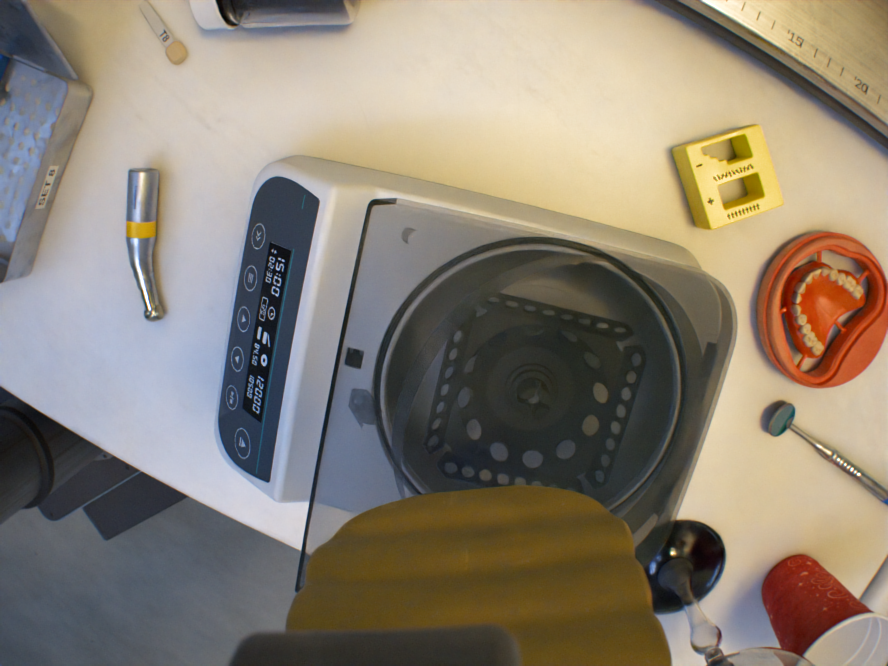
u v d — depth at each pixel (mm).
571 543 177
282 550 1428
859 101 325
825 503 423
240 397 360
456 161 391
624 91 378
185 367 423
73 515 1447
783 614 384
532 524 192
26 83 389
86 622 1515
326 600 165
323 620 157
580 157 387
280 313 333
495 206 345
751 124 377
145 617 1494
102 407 433
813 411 410
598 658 131
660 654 129
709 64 372
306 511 439
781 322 379
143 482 1269
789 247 378
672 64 373
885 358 400
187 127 394
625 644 134
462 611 155
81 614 1511
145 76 388
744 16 320
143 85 389
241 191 400
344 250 321
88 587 1489
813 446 415
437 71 382
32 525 1464
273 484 339
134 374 426
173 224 406
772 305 374
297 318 324
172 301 415
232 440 367
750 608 441
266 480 343
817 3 315
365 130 390
